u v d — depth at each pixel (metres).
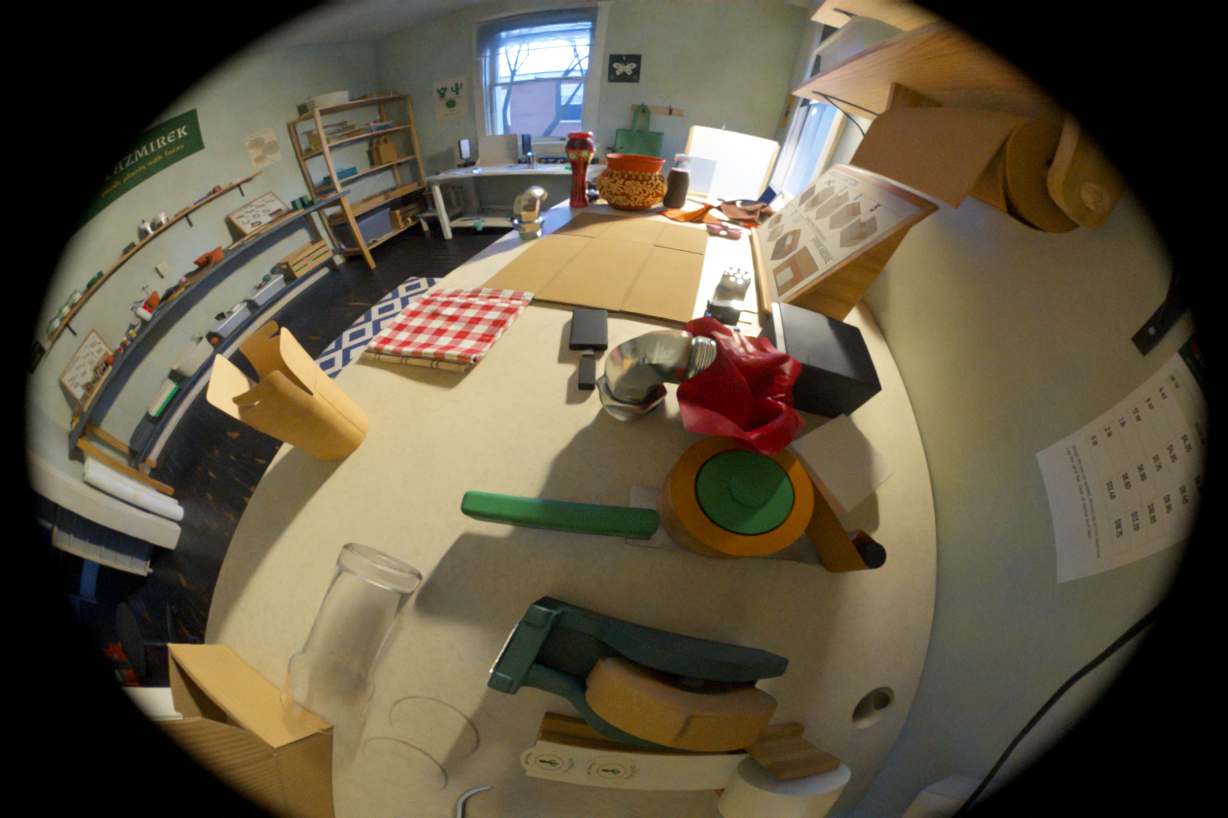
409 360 0.319
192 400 1.210
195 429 1.095
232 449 1.078
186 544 0.702
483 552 0.223
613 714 0.091
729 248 0.563
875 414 0.332
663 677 0.125
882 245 0.258
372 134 1.348
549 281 0.423
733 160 1.136
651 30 0.721
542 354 0.345
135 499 0.460
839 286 0.352
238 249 0.900
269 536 0.195
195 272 0.819
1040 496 0.130
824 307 0.391
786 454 0.231
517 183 2.314
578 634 0.177
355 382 0.308
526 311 0.389
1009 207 0.088
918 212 0.205
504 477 0.261
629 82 1.248
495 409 0.299
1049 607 0.071
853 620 0.196
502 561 0.220
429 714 0.134
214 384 0.130
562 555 0.227
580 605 0.206
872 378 0.263
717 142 1.060
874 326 0.453
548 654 0.167
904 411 0.340
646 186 0.572
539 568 0.220
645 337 0.217
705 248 0.541
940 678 0.127
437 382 0.314
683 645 0.147
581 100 1.413
